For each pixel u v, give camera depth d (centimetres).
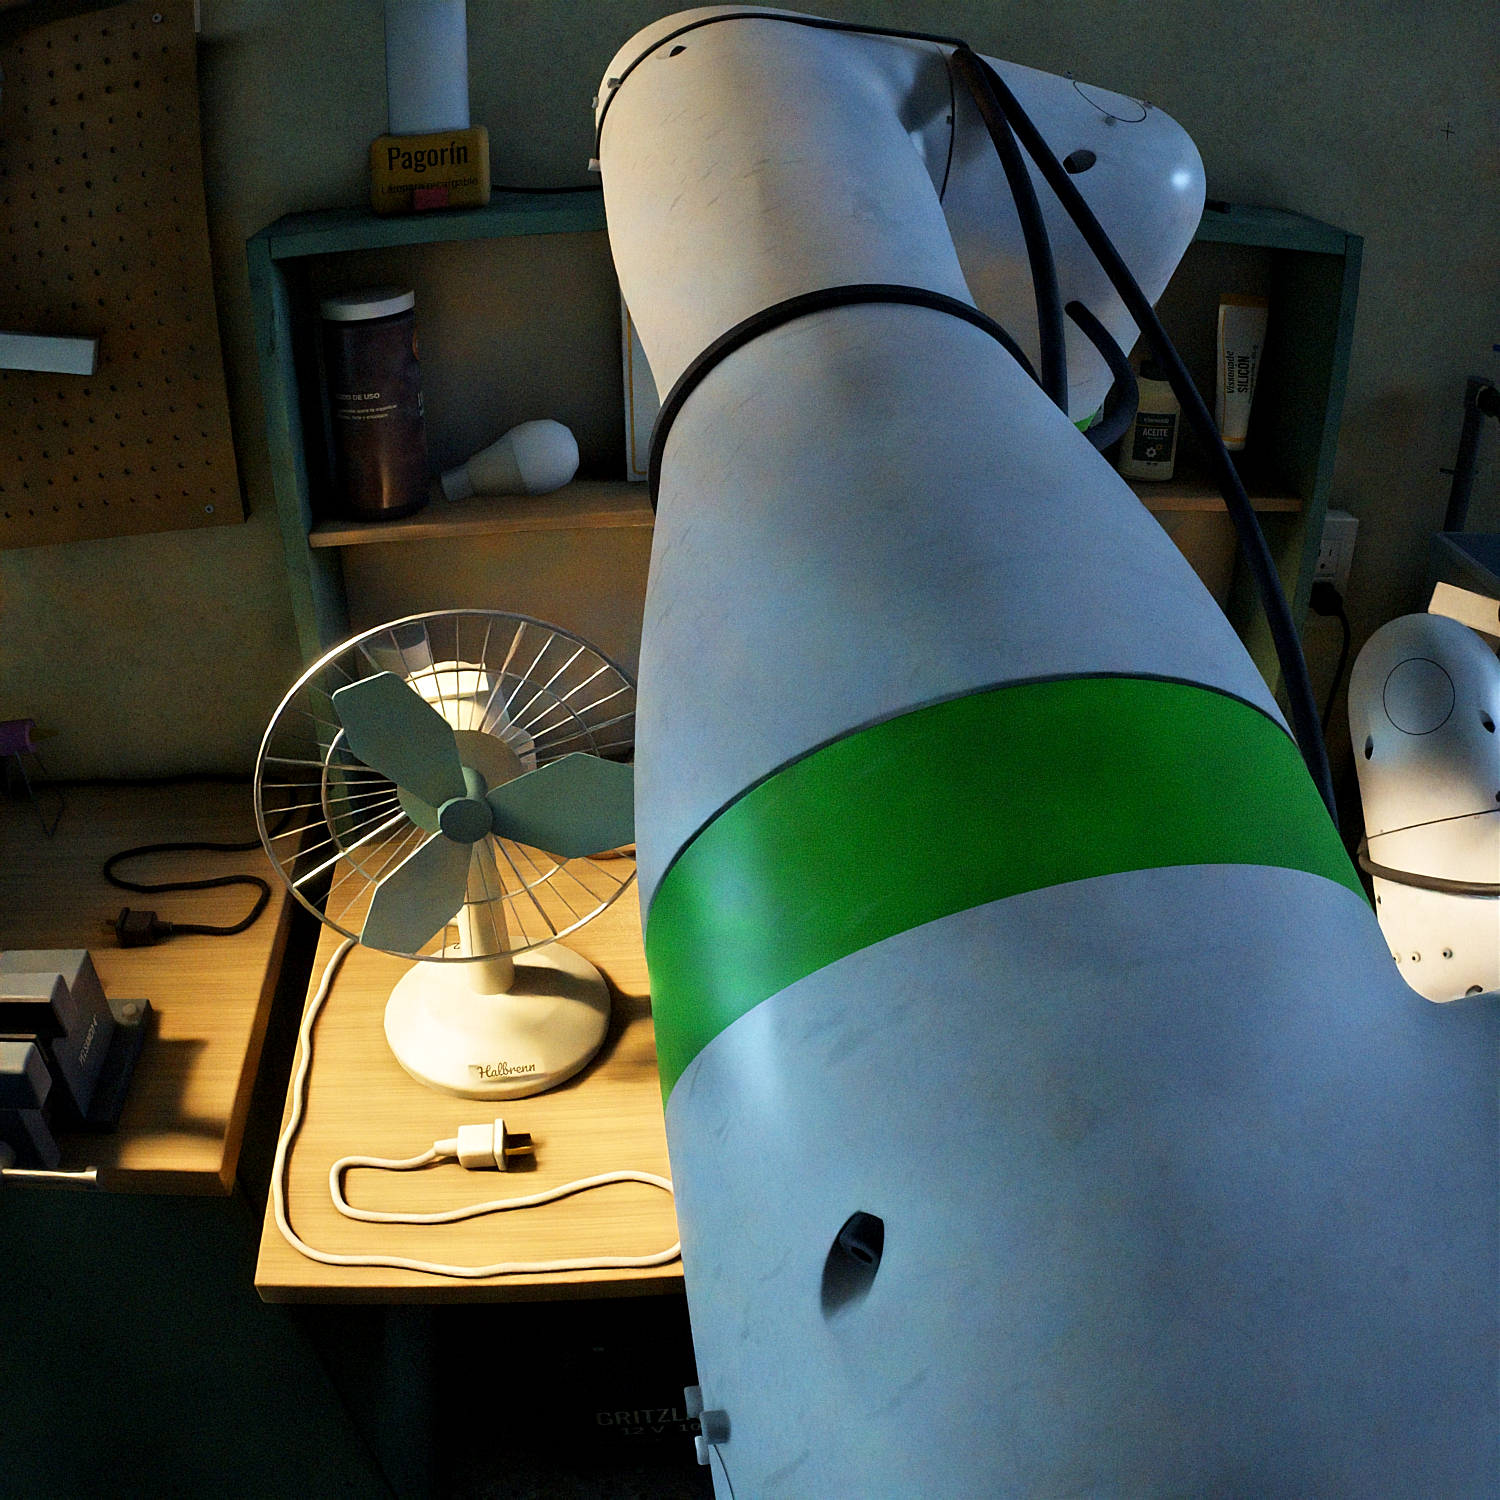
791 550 21.6
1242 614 117.3
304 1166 78.3
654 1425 137.9
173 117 85.4
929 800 17.5
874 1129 15.3
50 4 80.0
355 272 95.6
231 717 115.9
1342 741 132.1
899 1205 14.6
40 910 99.8
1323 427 98.6
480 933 84.6
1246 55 93.4
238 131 88.9
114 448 98.9
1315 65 94.0
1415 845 64.6
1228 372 102.0
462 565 110.0
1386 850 66.6
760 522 22.7
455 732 77.1
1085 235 39.6
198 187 88.8
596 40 89.2
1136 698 18.3
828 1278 14.8
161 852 107.5
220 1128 80.5
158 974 93.7
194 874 104.9
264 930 98.8
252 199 92.0
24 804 113.6
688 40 38.9
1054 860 16.4
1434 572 113.7
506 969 87.2
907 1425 13.0
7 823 110.7
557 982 89.8
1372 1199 13.3
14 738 104.7
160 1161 77.5
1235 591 118.4
